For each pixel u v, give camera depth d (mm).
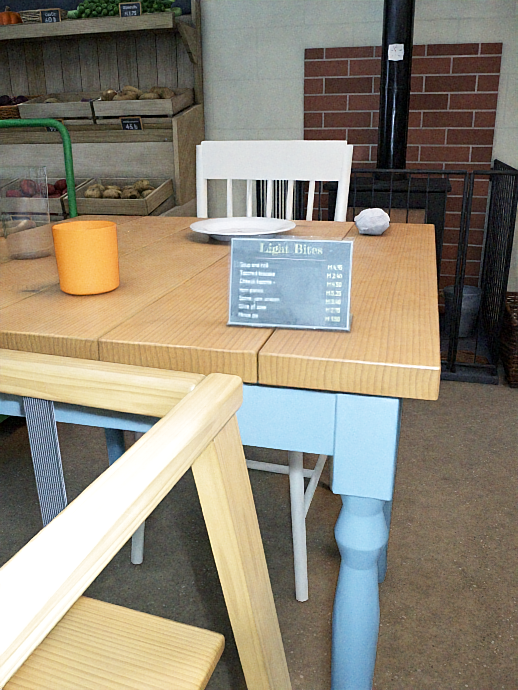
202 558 1363
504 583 1271
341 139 2852
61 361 477
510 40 2551
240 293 535
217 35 2853
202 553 1379
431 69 2655
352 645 591
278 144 1372
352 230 1022
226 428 425
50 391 476
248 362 483
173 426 368
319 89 2804
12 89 3190
